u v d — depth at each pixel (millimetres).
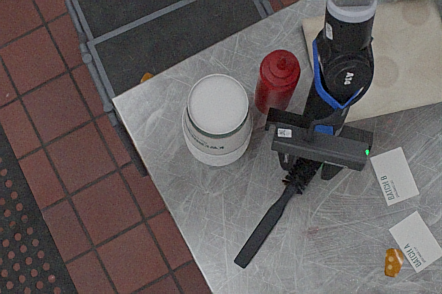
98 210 1986
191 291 1951
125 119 1096
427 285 1057
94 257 1964
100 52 1603
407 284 1057
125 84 1591
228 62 1112
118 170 2007
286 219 1072
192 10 1621
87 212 1985
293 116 1003
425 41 1120
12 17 2079
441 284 1058
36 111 2032
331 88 892
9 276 1948
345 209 1075
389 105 1102
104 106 1575
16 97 2039
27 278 1948
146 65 1599
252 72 1110
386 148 1092
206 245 1065
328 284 1056
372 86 1107
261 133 1094
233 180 1081
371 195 1079
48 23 2077
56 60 2058
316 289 1055
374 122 1098
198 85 917
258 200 1077
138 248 1970
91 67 1601
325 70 880
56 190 1994
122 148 2016
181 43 1608
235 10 1622
